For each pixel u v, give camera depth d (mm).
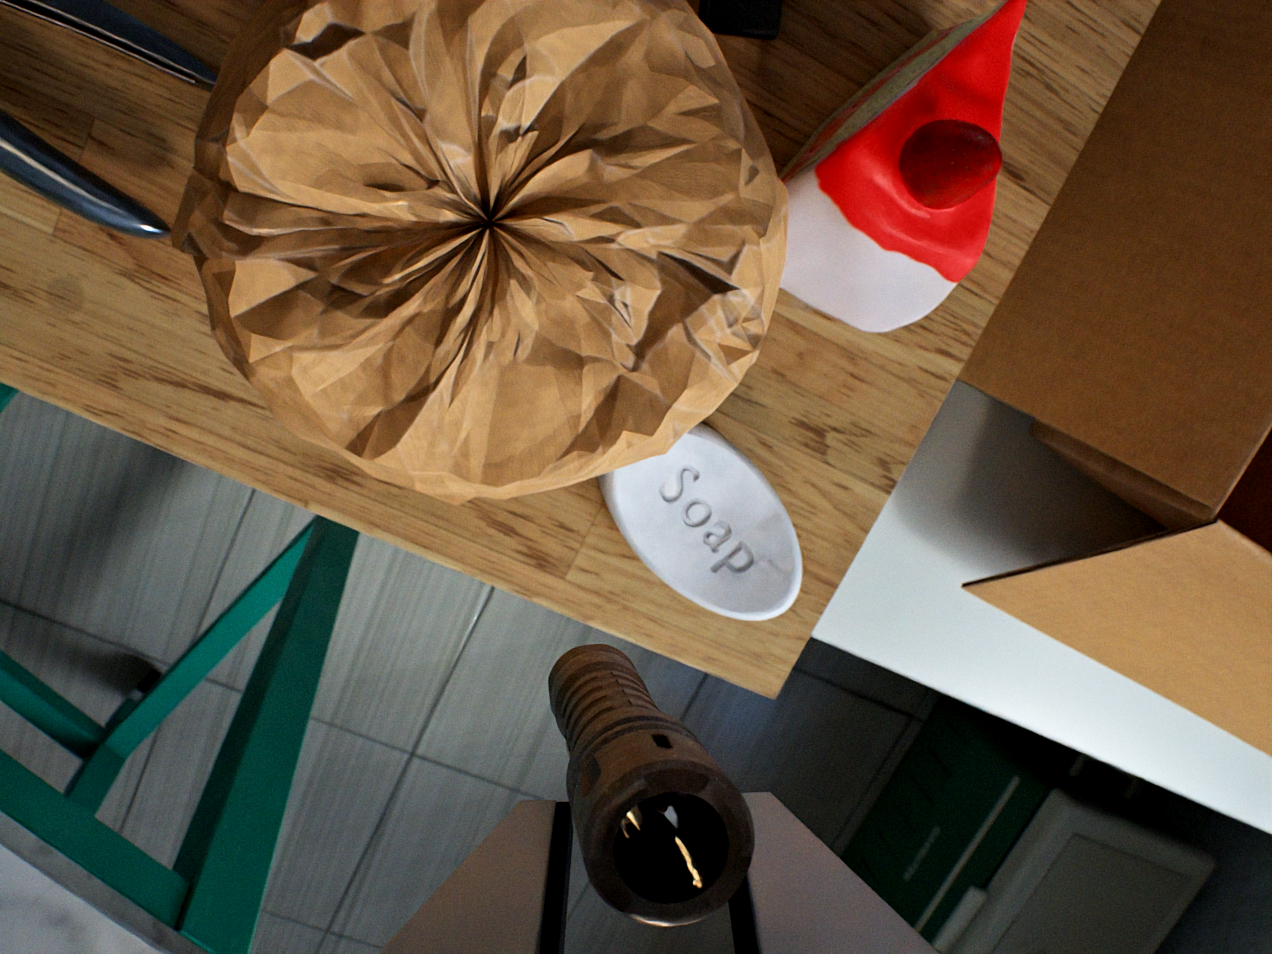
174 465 1247
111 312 338
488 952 105
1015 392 483
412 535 379
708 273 258
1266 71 428
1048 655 628
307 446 363
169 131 323
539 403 264
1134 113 463
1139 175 458
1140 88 463
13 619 1277
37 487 1229
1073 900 1232
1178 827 1428
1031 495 590
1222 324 428
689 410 276
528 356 260
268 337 249
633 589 399
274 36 229
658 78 245
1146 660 568
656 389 267
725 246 257
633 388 267
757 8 299
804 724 1497
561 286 255
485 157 244
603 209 250
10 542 1246
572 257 254
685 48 248
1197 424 429
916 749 1514
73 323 338
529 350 259
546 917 114
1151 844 1226
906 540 588
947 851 1352
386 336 255
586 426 268
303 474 366
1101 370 458
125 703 1223
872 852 1508
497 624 1376
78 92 315
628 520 360
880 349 382
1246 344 421
